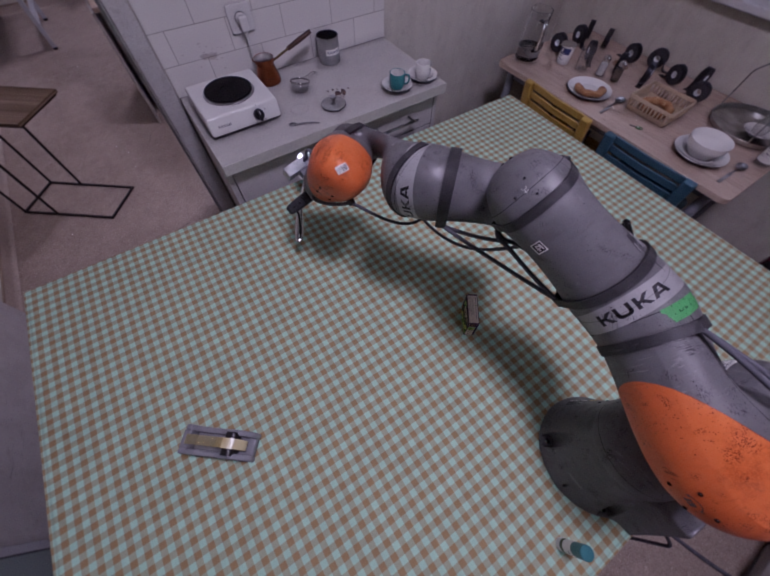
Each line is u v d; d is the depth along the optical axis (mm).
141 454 733
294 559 644
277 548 652
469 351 865
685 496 400
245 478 712
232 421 770
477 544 659
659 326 413
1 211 2046
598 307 449
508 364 849
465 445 751
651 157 1291
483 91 2116
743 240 1772
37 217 2079
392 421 775
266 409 785
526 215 431
